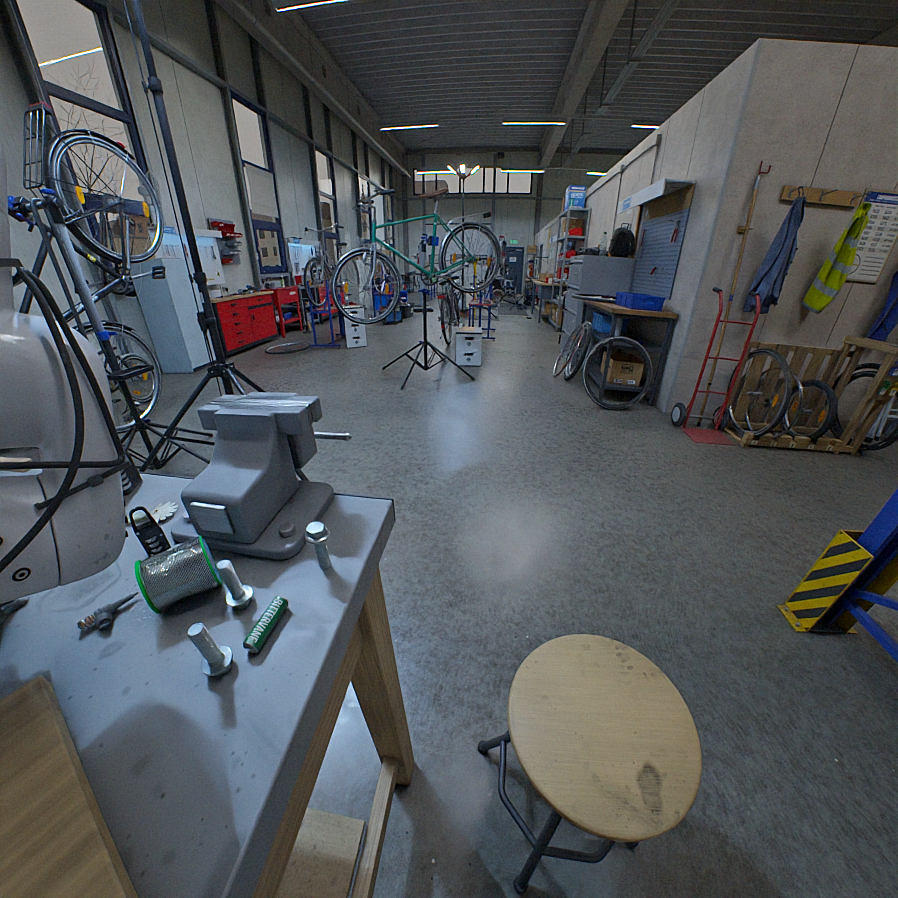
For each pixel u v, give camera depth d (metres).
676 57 6.529
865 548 0.963
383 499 0.442
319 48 6.285
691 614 1.210
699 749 0.476
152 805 0.165
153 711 0.209
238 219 5.478
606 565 1.450
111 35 3.009
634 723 0.516
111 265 3.435
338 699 0.354
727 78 1.976
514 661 1.086
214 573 0.286
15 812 0.145
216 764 0.186
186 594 0.277
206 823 0.161
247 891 0.153
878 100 1.714
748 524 1.653
